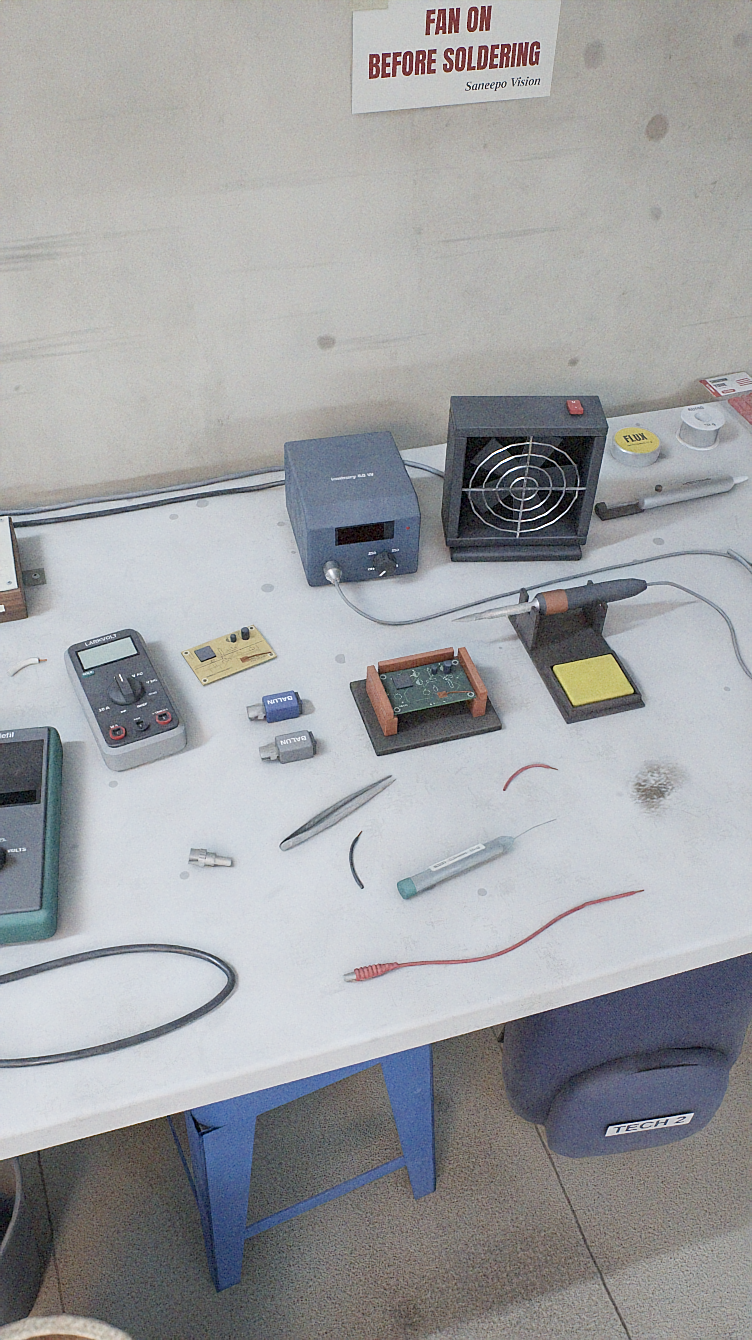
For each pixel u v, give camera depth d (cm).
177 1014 86.3
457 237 125.5
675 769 104.1
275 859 96.2
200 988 87.8
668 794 102.1
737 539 127.1
